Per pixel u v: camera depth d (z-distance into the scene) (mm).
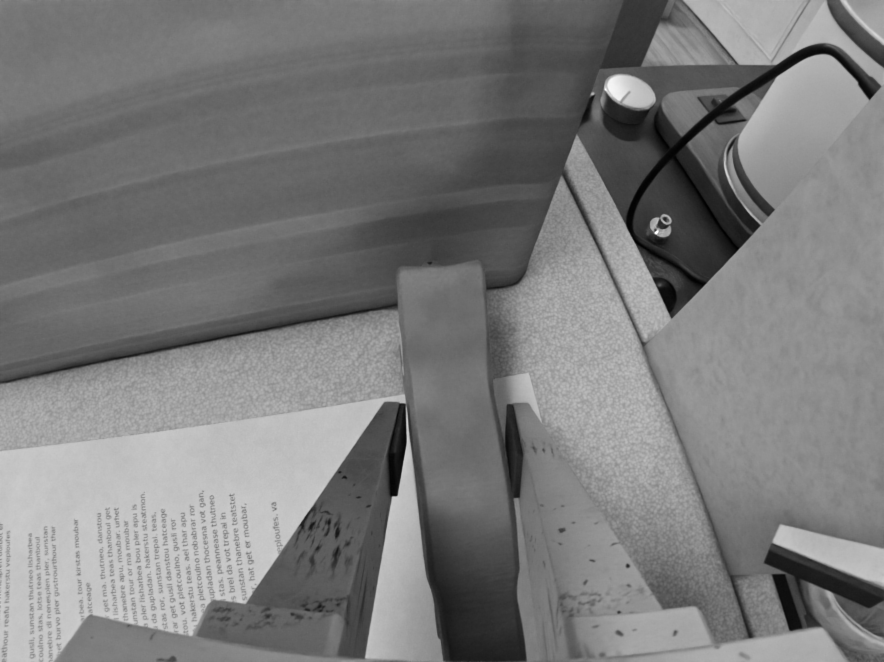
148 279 173
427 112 137
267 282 195
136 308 187
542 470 134
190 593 182
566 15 115
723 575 196
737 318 171
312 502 201
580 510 116
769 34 1552
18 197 119
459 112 140
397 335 232
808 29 287
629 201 423
